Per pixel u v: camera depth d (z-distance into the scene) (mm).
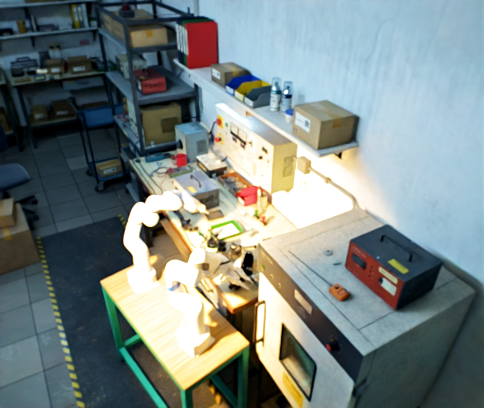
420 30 1514
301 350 2080
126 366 2767
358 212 1959
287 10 2157
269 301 1821
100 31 3568
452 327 1606
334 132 1867
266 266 1752
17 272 3498
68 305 3202
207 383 2673
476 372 1695
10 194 4503
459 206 1567
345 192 2094
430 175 1646
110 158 4891
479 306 1602
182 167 3167
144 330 2121
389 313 1447
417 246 1525
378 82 1753
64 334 2974
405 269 1420
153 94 3343
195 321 1929
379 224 1882
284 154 2367
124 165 4373
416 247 1520
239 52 2700
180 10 3292
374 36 1707
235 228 2579
